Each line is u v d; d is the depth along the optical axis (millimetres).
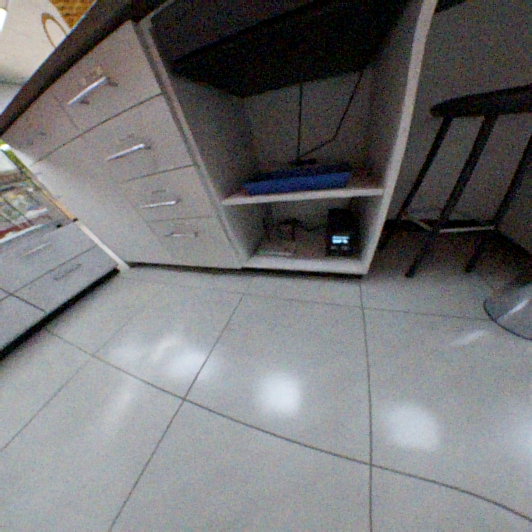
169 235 680
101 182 604
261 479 291
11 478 324
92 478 314
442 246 778
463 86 423
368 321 543
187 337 611
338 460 297
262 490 277
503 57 357
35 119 456
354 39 270
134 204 649
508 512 206
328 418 360
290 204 948
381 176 430
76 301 913
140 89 342
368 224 565
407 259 748
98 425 408
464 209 761
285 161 784
